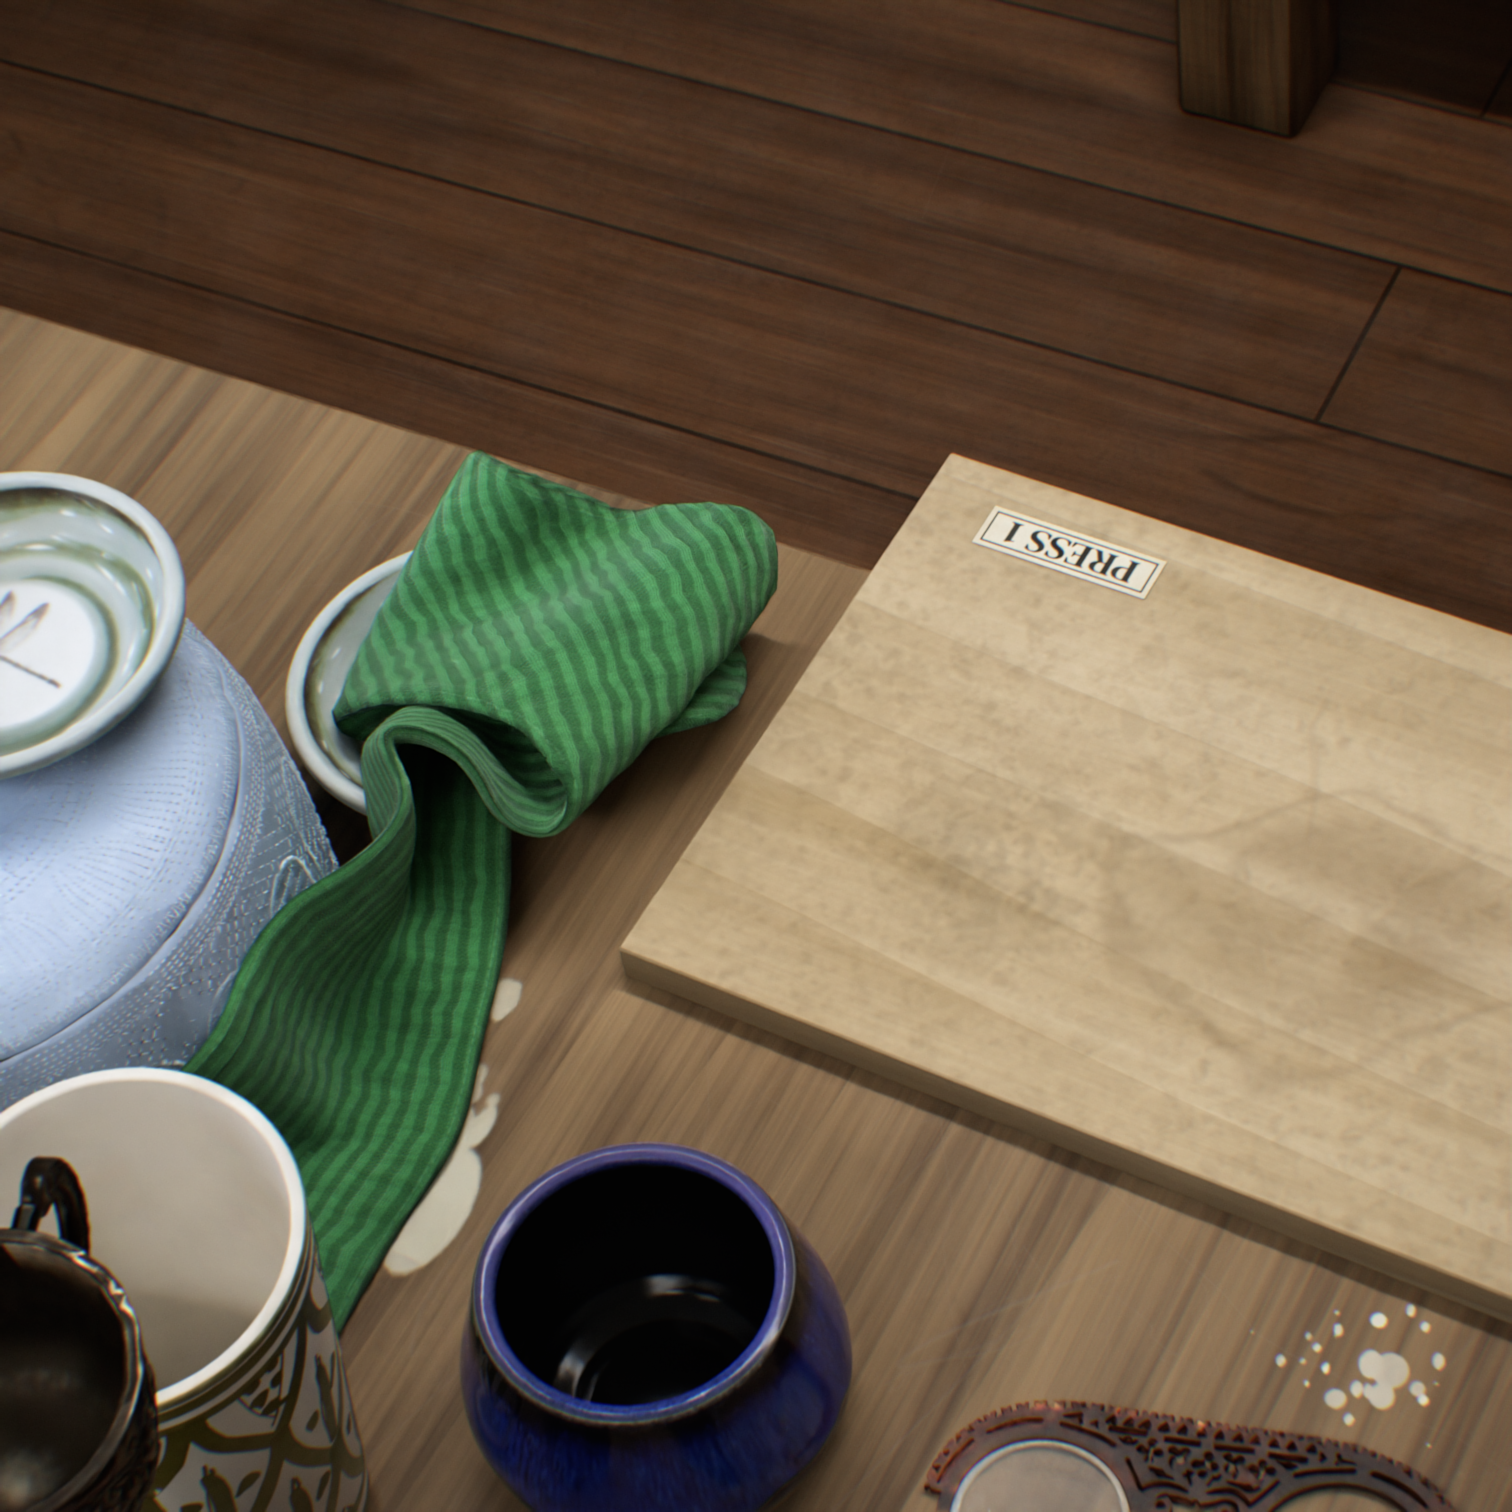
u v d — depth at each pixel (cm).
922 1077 88.4
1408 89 233.5
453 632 95.5
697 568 94.4
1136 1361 83.9
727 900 91.6
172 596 87.3
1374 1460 81.5
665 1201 84.0
